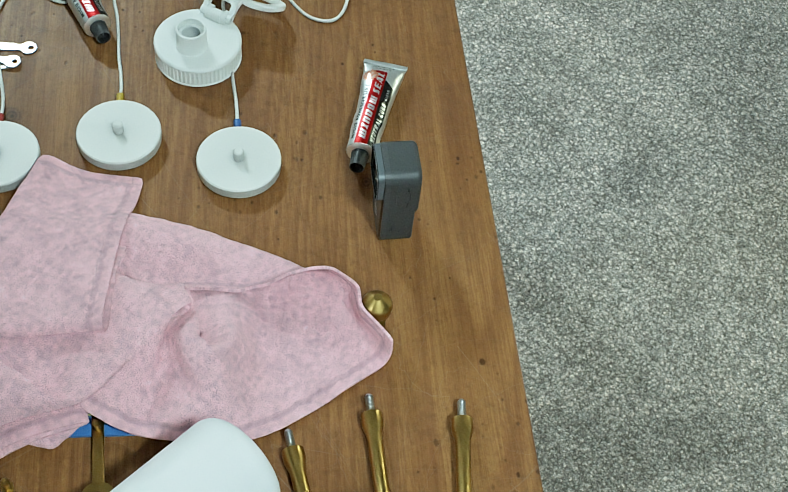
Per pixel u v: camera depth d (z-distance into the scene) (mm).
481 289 923
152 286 862
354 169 969
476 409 866
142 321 843
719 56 2291
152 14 1058
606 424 1845
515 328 1929
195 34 1019
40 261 870
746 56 2296
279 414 848
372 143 969
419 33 1067
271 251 929
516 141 2143
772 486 1807
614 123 2181
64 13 1052
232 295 883
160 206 946
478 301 917
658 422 1853
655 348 1926
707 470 1814
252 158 964
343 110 1012
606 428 1841
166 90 1011
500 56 2253
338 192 965
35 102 995
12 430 814
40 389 824
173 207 946
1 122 967
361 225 949
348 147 970
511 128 2158
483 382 879
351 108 1014
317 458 837
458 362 887
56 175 940
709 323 1959
